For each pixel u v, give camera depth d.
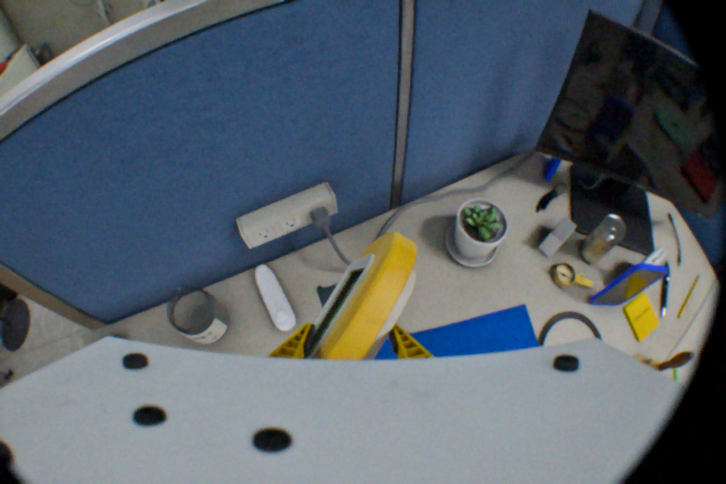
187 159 0.411
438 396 0.054
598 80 0.384
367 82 0.427
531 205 0.622
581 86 0.409
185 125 0.372
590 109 0.430
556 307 0.506
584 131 0.467
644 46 0.294
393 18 0.360
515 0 0.386
